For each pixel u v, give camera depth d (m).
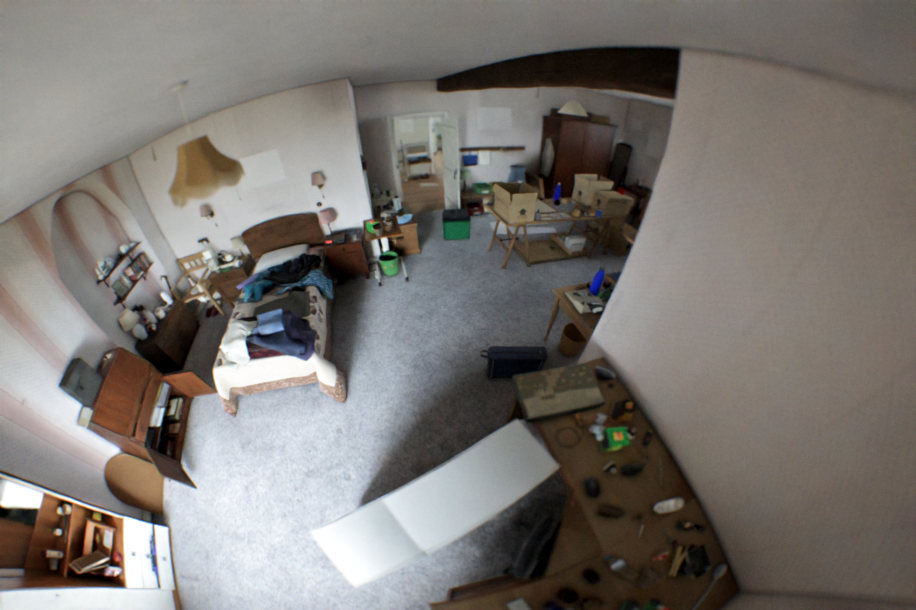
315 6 0.364
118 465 1.119
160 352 2.211
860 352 0.311
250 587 0.999
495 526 1.554
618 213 3.376
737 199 0.682
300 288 2.657
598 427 1.299
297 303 2.496
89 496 0.651
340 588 1.155
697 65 0.517
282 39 0.566
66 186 0.804
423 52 1.310
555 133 4.079
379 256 3.548
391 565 0.882
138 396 1.471
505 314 3.079
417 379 2.489
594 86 1.133
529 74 1.482
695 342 1.041
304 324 2.206
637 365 1.454
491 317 3.049
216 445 1.887
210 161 0.871
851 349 0.347
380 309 3.181
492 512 1.083
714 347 0.942
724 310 0.869
